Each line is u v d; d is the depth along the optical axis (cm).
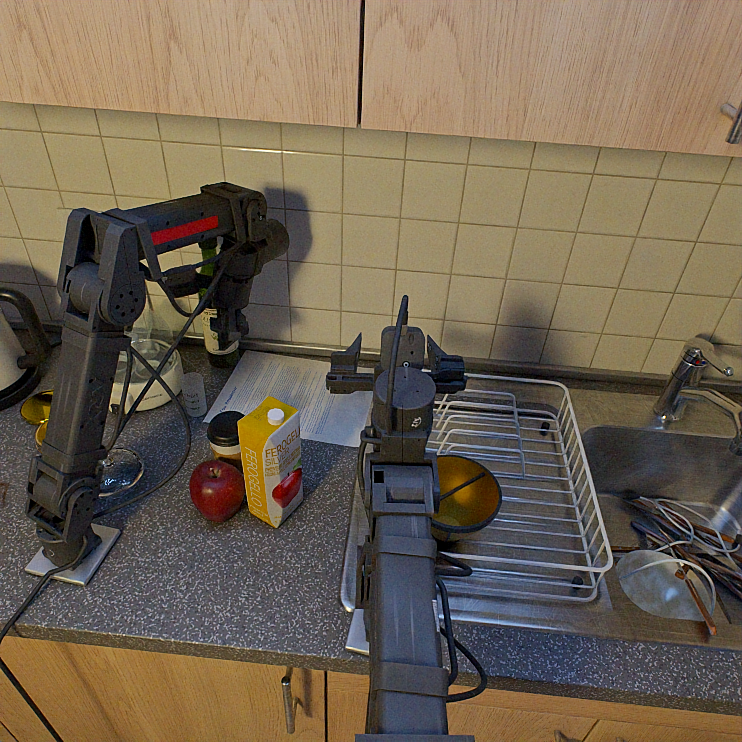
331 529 86.8
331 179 97.5
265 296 113.1
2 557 80.7
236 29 56.0
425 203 98.7
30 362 103.7
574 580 80.9
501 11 53.2
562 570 83.7
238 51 57.1
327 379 71.3
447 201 98.2
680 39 53.4
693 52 53.9
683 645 75.3
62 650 86.2
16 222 107.6
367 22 54.7
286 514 86.1
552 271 104.6
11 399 102.9
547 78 56.3
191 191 101.0
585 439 107.4
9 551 81.5
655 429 106.6
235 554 82.8
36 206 105.3
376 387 59.0
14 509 86.9
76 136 96.7
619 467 112.1
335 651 72.8
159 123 94.2
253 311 115.5
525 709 85.4
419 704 43.4
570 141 59.7
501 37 54.5
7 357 101.5
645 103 56.9
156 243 71.8
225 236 85.9
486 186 96.1
